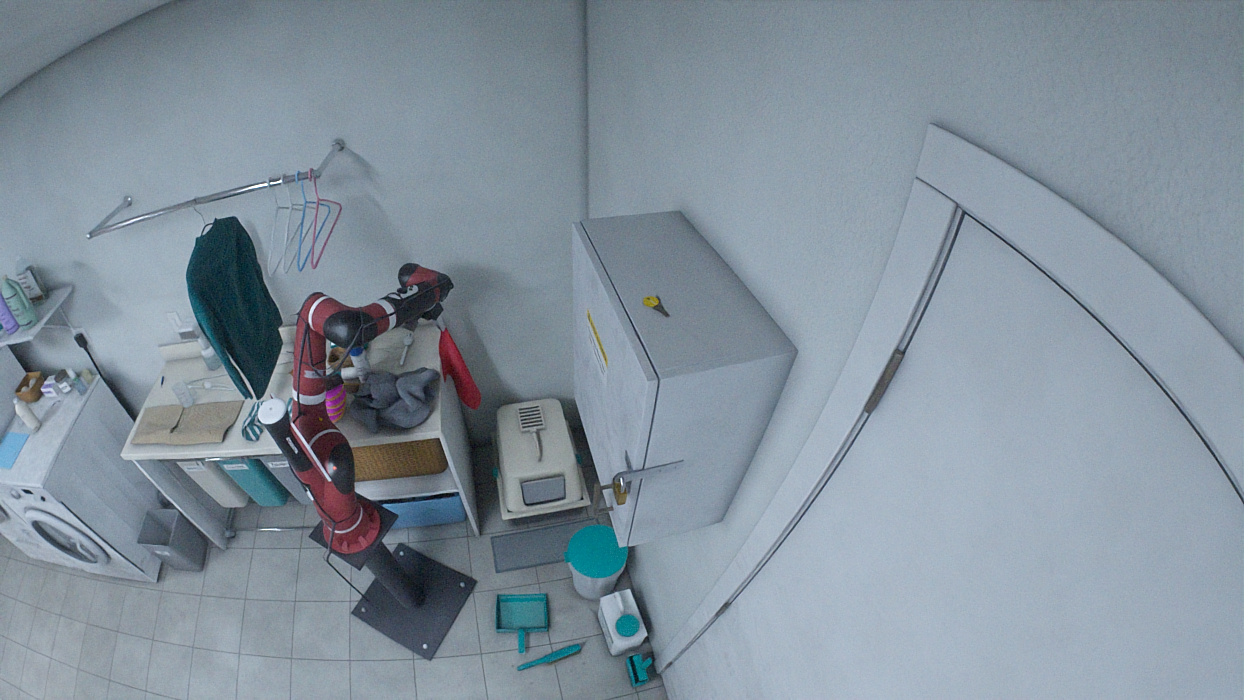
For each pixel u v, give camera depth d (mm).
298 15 1200
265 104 1346
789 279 631
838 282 523
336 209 1647
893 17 335
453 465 1739
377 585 1890
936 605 344
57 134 1093
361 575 1936
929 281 374
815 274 568
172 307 1700
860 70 407
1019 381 272
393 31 1317
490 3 1328
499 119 1580
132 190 1353
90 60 1001
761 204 673
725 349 639
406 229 1761
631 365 665
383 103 1457
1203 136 74
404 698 1470
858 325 494
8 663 857
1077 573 179
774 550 720
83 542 1297
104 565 1457
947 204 327
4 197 1104
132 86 1132
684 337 663
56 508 1186
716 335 663
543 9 1371
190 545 1780
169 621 1532
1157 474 124
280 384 1733
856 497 508
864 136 430
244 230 1543
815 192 539
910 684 351
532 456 2052
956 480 343
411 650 1646
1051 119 203
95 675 1122
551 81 1531
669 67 893
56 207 1252
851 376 500
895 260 408
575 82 1547
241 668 1443
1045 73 195
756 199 684
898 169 391
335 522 1232
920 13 300
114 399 1741
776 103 578
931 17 289
